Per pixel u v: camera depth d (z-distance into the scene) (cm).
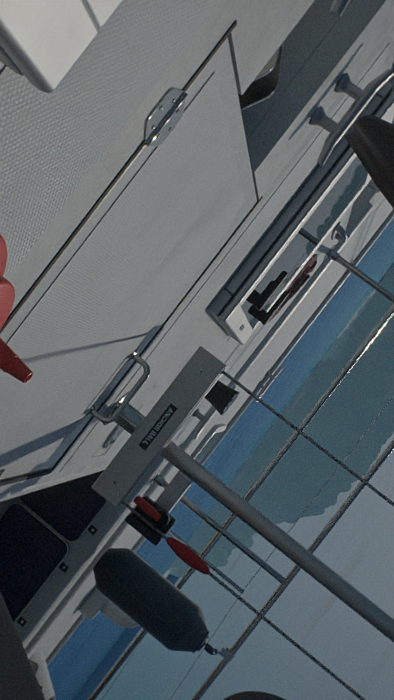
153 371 159.4
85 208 75.3
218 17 72.5
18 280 73.1
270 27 85.9
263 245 165.5
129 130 72.1
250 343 283.4
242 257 160.3
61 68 46.0
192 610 290.1
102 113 65.0
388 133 6.7
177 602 289.6
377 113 164.7
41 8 40.6
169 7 62.8
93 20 45.7
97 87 61.3
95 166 71.0
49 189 65.9
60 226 73.1
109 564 291.7
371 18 122.1
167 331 145.7
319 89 123.1
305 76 122.7
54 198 67.8
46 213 68.4
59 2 41.6
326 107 135.7
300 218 165.0
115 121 68.1
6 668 8.8
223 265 149.1
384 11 125.7
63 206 70.8
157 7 61.1
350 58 127.1
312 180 165.3
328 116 142.0
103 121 66.1
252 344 291.8
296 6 88.6
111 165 73.9
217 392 205.1
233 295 167.3
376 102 164.9
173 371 180.4
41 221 68.6
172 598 289.9
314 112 130.5
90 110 62.9
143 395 167.8
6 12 38.4
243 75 88.7
